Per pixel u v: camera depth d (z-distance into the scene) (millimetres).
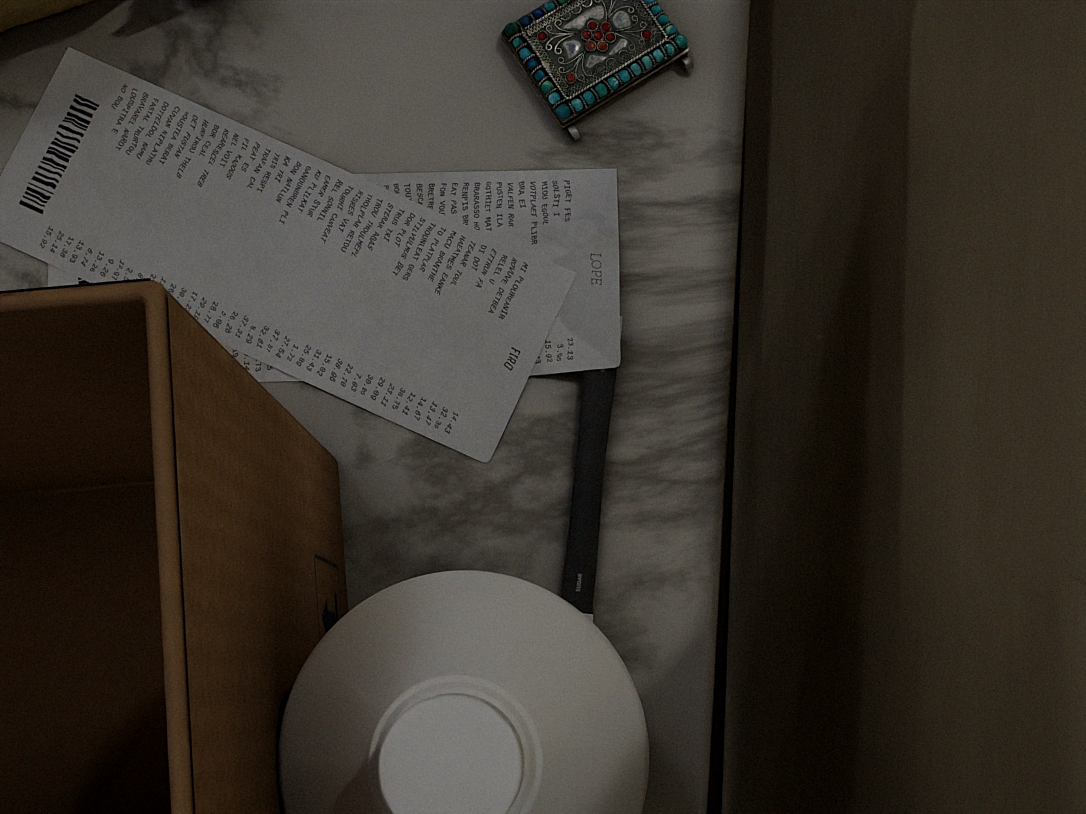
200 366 353
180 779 311
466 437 583
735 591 1193
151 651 569
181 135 600
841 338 777
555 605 406
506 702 375
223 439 372
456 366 587
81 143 600
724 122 602
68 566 573
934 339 576
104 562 573
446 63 606
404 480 582
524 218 596
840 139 810
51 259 593
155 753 563
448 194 597
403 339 588
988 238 507
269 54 606
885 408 660
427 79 605
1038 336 447
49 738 564
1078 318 413
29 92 604
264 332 589
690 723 569
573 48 595
